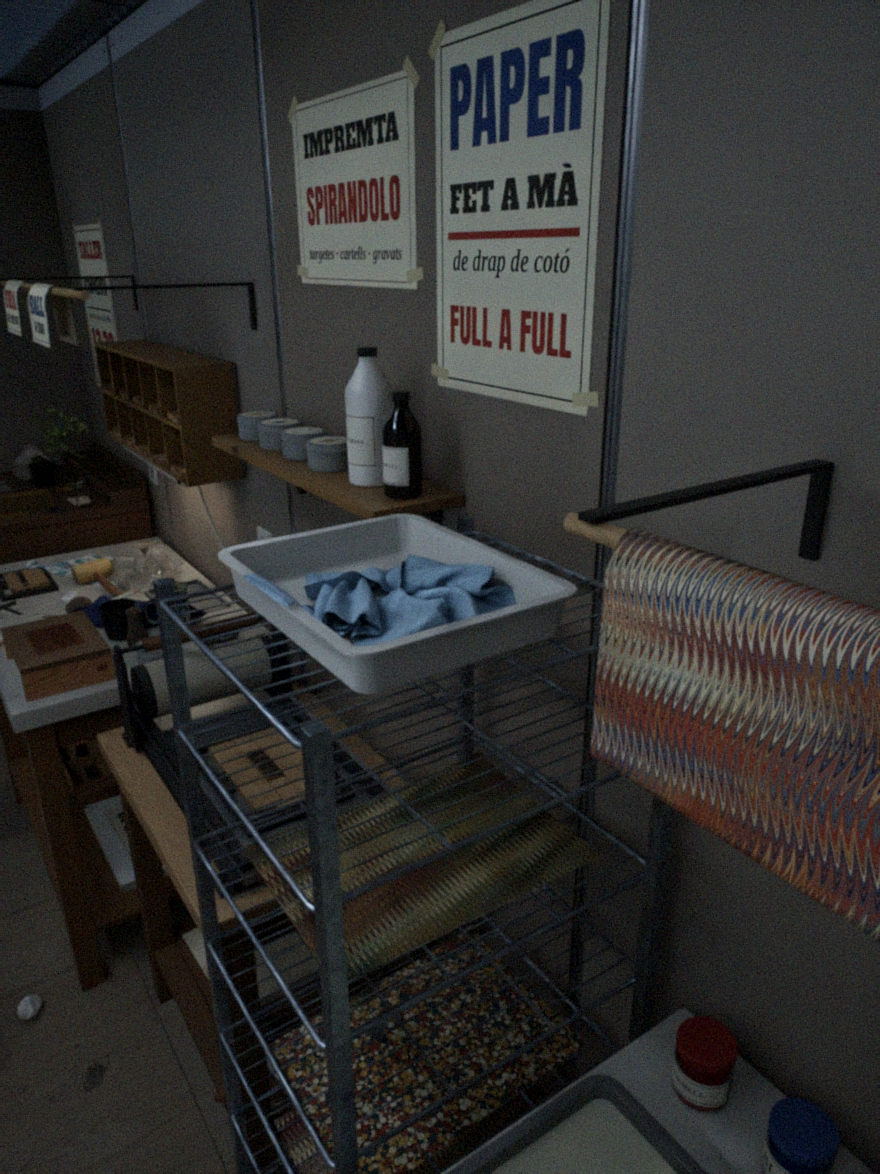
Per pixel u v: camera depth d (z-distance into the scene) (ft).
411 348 4.806
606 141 3.334
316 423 6.033
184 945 7.079
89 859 8.096
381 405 4.644
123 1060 6.742
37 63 9.392
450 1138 3.965
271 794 5.391
